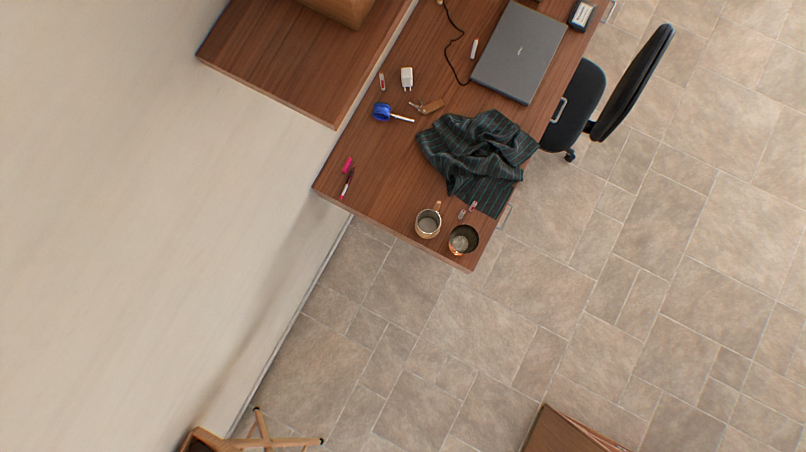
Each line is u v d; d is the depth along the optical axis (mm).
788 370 2158
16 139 502
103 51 549
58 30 487
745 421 2122
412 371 2162
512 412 2131
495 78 1530
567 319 2199
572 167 2322
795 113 2365
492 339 2185
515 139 1501
